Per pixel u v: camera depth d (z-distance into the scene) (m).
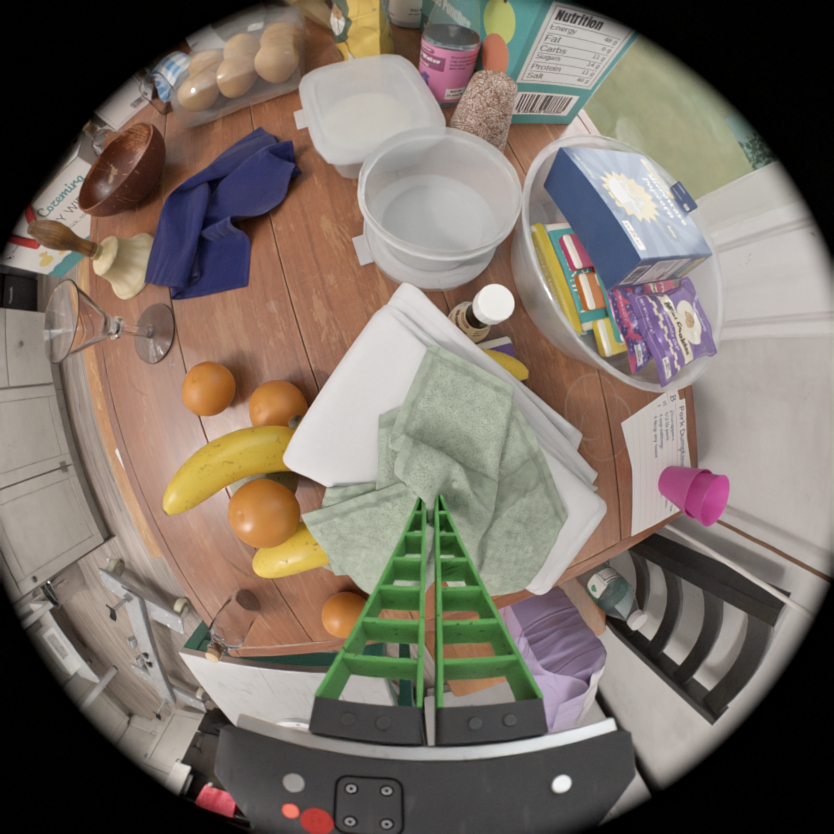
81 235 0.406
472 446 0.183
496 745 0.055
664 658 0.382
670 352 0.188
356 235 0.255
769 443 0.217
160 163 0.191
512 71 0.155
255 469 0.188
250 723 0.056
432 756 0.053
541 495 0.206
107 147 0.148
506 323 0.274
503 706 0.063
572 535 0.224
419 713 0.063
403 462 0.153
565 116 0.225
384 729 0.058
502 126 0.190
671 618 0.381
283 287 0.258
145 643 0.968
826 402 0.125
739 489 0.277
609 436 0.294
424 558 0.123
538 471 0.201
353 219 0.253
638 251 0.154
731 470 0.292
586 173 0.162
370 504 0.175
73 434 1.001
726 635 0.275
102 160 0.157
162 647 1.196
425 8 0.157
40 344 0.764
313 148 0.237
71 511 0.833
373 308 0.266
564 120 0.234
